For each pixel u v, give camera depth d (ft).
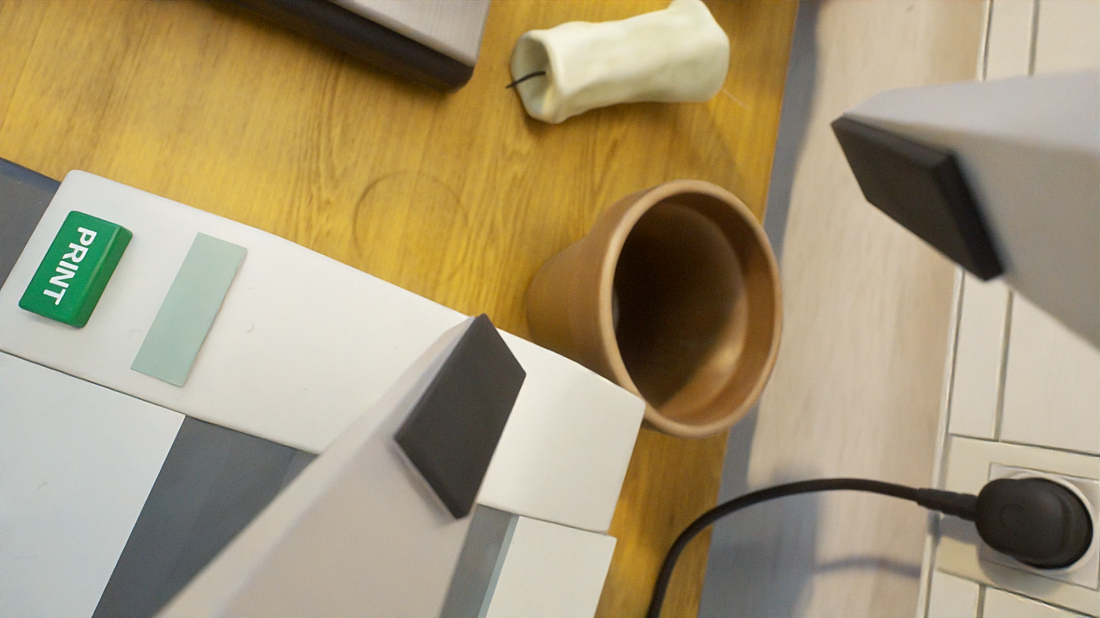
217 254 0.524
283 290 0.536
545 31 1.055
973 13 1.438
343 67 0.984
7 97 0.762
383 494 0.196
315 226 0.957
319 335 0.546
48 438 0.490
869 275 1.477
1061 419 0.972
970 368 1.095
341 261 0.977
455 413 0.241
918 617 1.062
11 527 0.474
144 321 0.512
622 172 1.286
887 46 1.599
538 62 1.105
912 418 1.315
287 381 0.532
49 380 0.499
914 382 1.331
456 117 1.088
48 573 0.469
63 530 0.476
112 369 0.502
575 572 0.691
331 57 0.974
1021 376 1.030
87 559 0.473
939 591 1.044
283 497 0.191
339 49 0.981
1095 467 0.925
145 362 0.501
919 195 0.186
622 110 1.290
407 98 1.040
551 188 1.191
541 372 0.637
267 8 0.852
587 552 0.703
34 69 0.776
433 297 1.059
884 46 1.607
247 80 0.909
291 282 0.539
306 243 0.949
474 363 0.272
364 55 0.937
